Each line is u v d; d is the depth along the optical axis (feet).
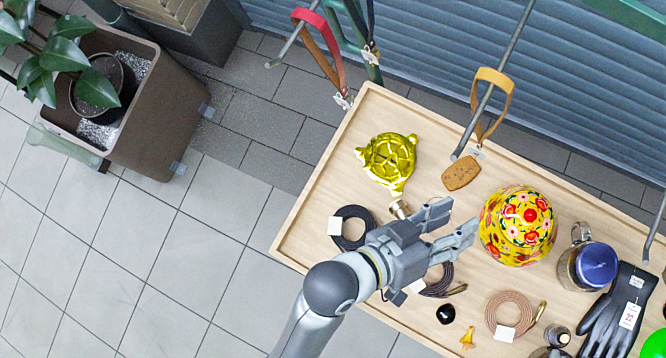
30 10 4.455
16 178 7.128
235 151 6.427
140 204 6.548
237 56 6.728
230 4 6.083
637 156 4.824
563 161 5.567
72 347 6.313
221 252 6.173
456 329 3.048
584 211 3.034
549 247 2.846
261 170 6.299
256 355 5.804
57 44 4.240
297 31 1.543
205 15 5.893
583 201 3.045
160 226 6.418
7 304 6.690
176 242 6.326
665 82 3.362
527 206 2.656
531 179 3.154
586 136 5.069
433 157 3.320
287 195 6.161
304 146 6.255
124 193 6.637
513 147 5.730
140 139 5.612
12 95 7.526
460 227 2.501
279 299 5.901
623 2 1.328
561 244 3.023
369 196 3.351
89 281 6.470
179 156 6.488
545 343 2.907
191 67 6.843
